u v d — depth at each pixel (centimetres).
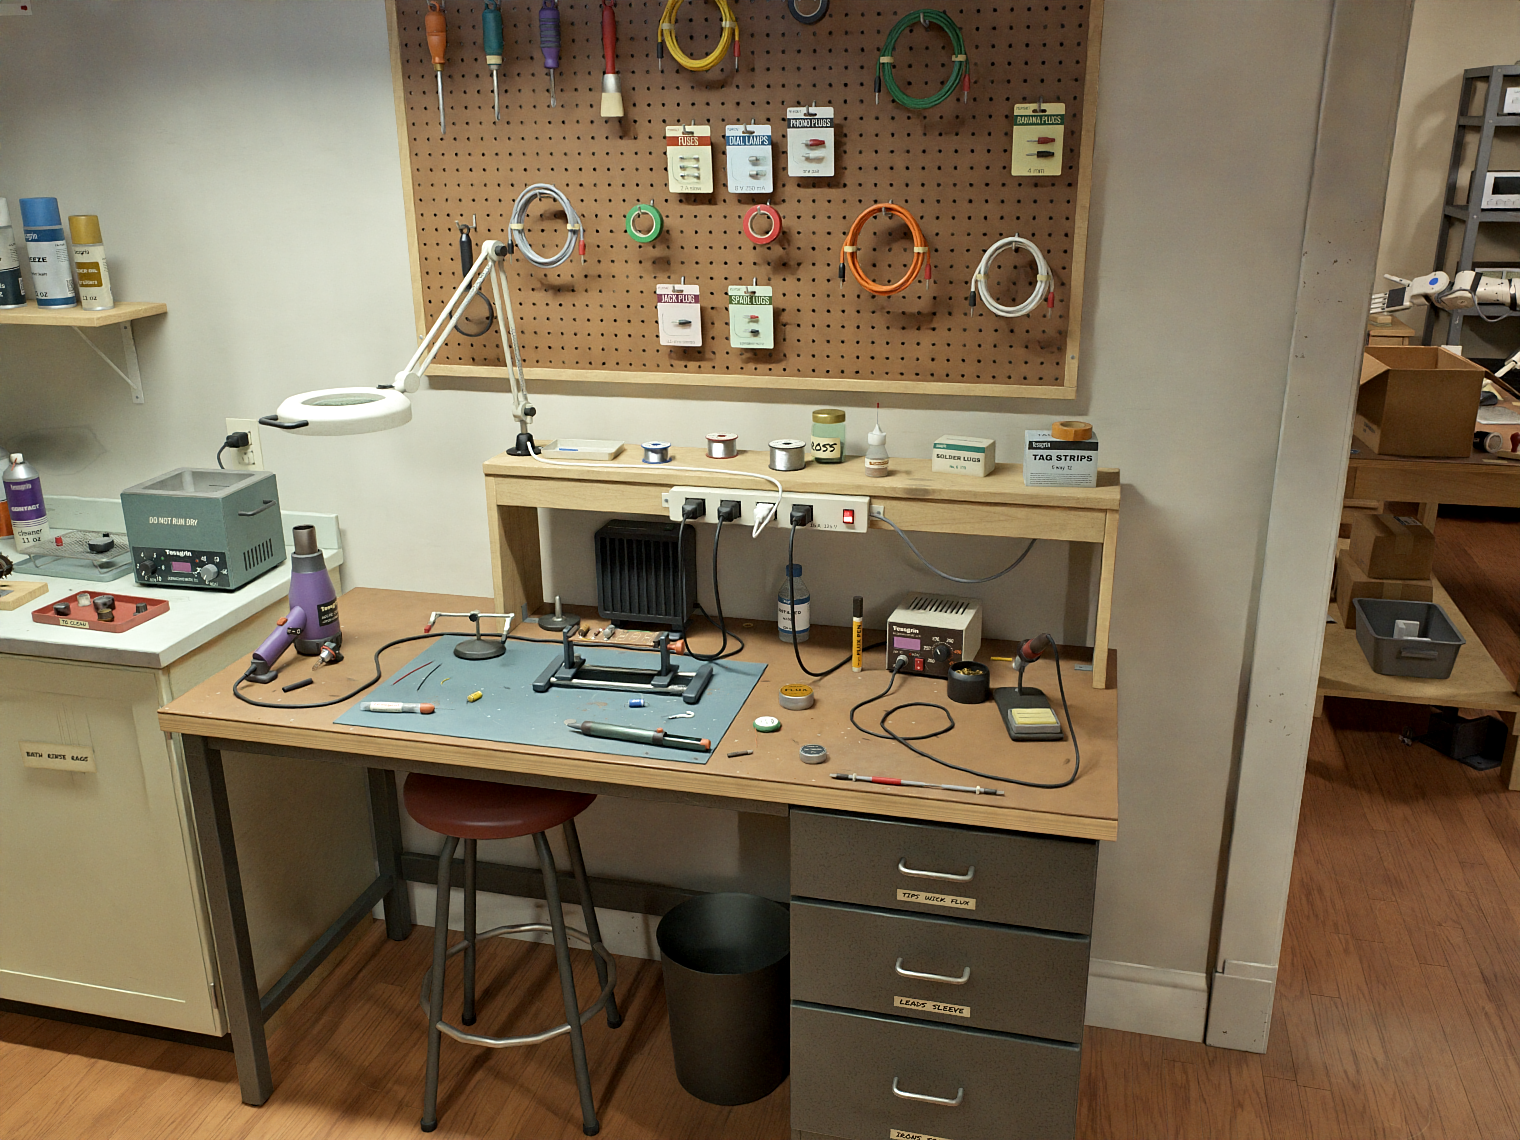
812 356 225.8
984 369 218.7
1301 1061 243.7
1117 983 249.5
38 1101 238.2
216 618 225.6
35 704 223.5
